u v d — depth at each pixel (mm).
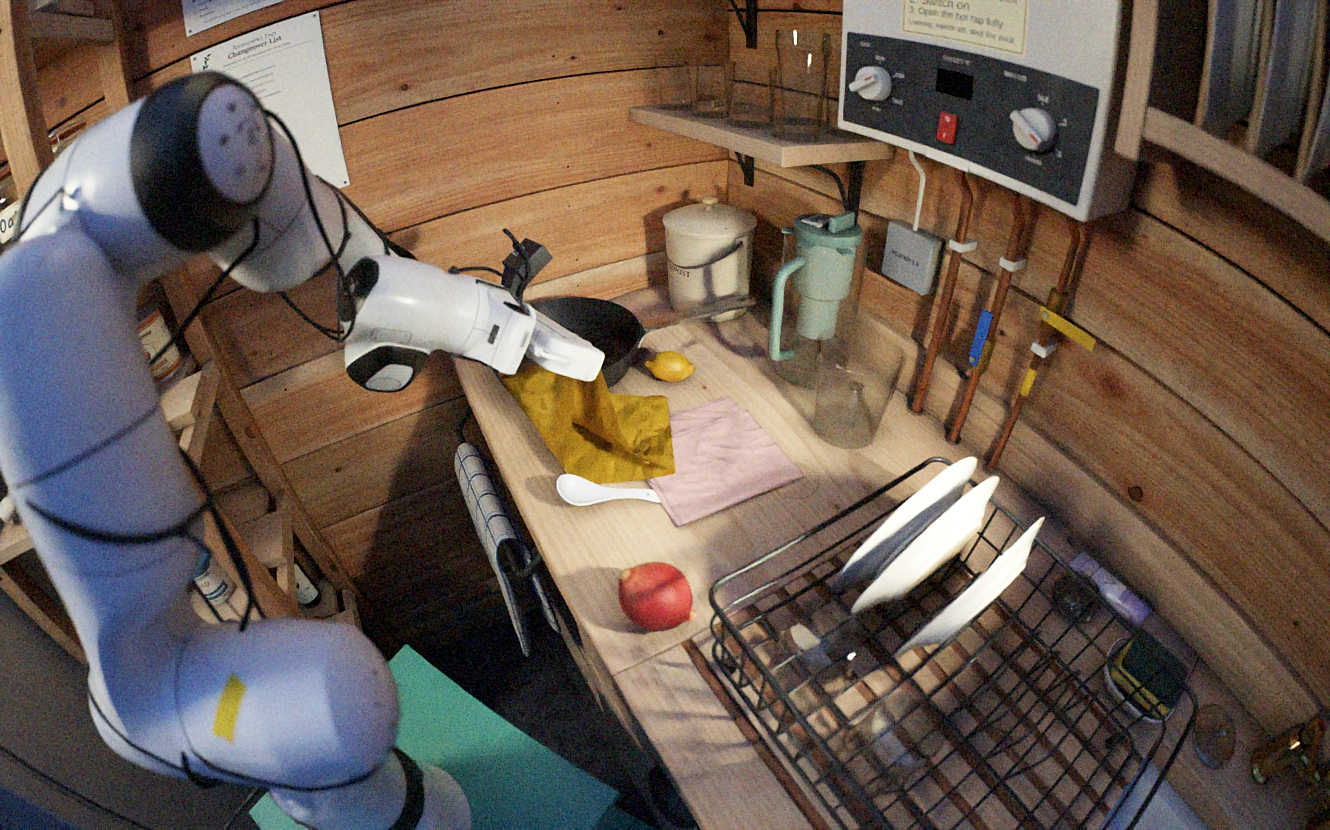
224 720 212
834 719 472
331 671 246
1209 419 402
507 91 782
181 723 205
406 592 1299
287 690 229
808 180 888
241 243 319
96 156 156
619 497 686
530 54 760
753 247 1077
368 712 252
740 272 972
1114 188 366
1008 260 565
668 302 1092
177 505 210
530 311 635
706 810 409
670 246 969
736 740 461
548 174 907
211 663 228
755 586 595
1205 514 417
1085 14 264
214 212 203
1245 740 303
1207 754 313
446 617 1424
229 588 701
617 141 929
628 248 1075
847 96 547
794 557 622
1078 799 343
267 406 865
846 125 571
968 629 523
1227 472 381
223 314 734
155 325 605
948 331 743
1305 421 272
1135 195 406
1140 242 422
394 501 1132
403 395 1009
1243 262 308
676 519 666
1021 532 615
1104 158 327
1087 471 568
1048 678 457
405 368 563
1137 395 485
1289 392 288
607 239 1041
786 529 654
